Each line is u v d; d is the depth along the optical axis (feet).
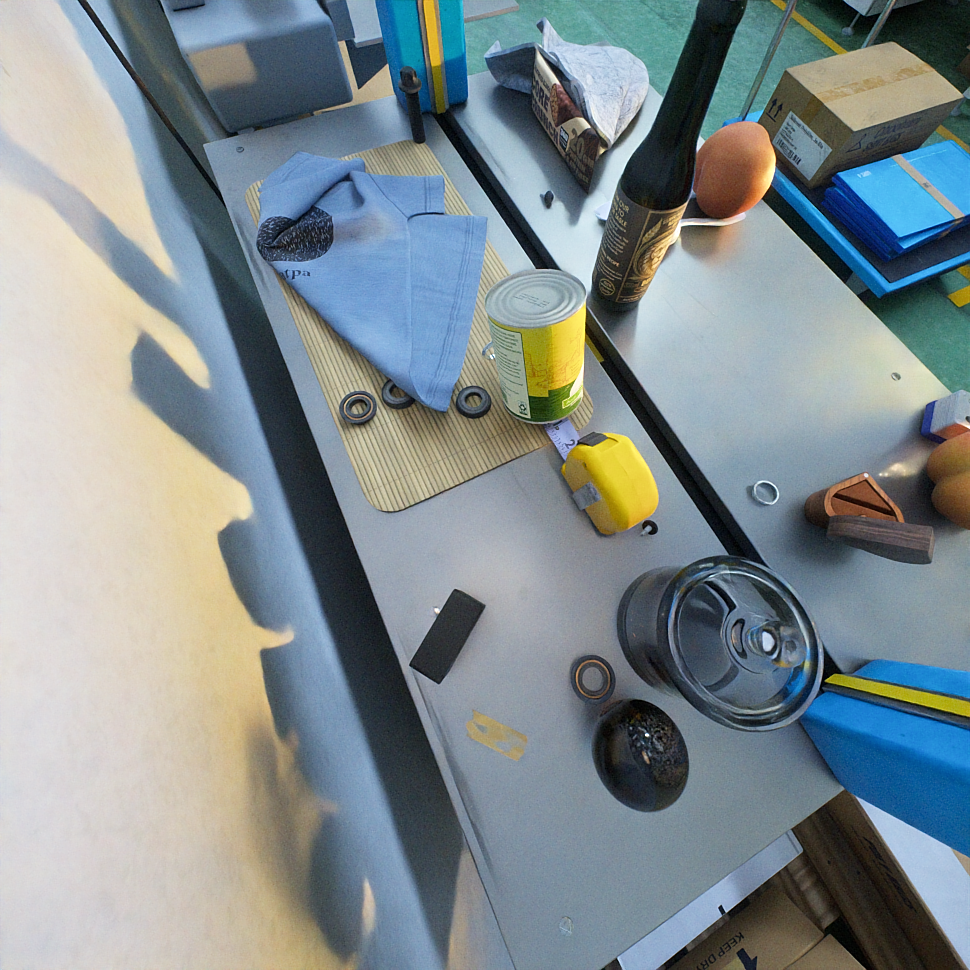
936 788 0.675
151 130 1.851
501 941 1.456
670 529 1.136
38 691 0.457
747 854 0.891
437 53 1.543
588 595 1.068
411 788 1.310
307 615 1.163
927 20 6.927
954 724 0.712
